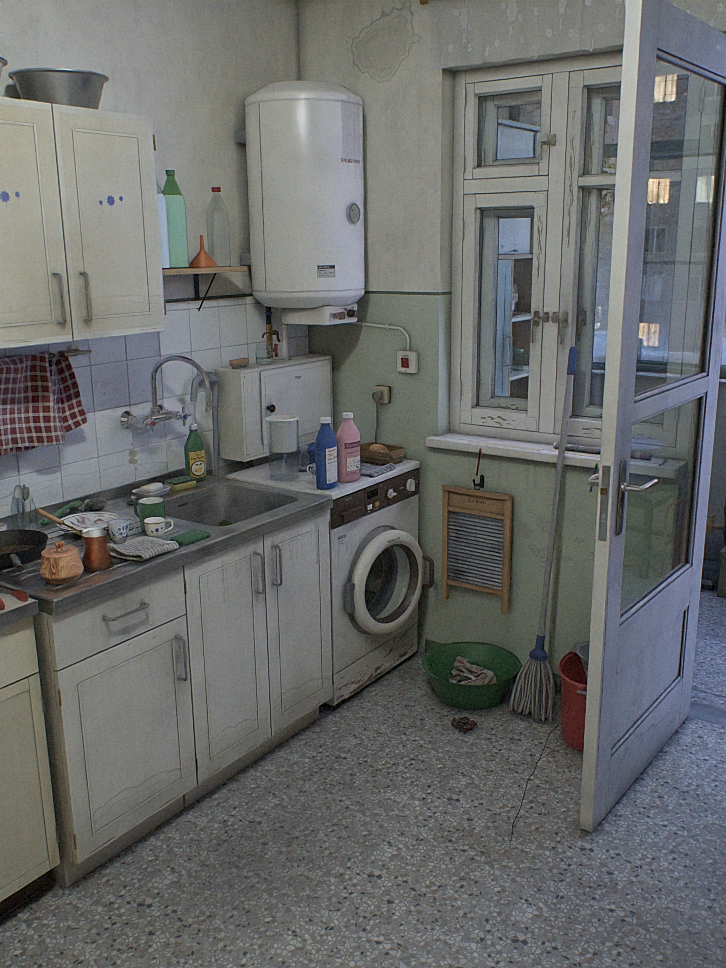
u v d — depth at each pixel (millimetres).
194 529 2828
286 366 3627
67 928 2382
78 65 2838
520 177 3335
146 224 2731
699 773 3041
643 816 2817
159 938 2344
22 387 2737
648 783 2988
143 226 2723
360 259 3437
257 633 2957
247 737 2986
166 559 2558
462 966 2242
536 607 3580
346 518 3293
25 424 2753
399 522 3652
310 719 3381
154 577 2552
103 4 2881
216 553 2746
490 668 3691
